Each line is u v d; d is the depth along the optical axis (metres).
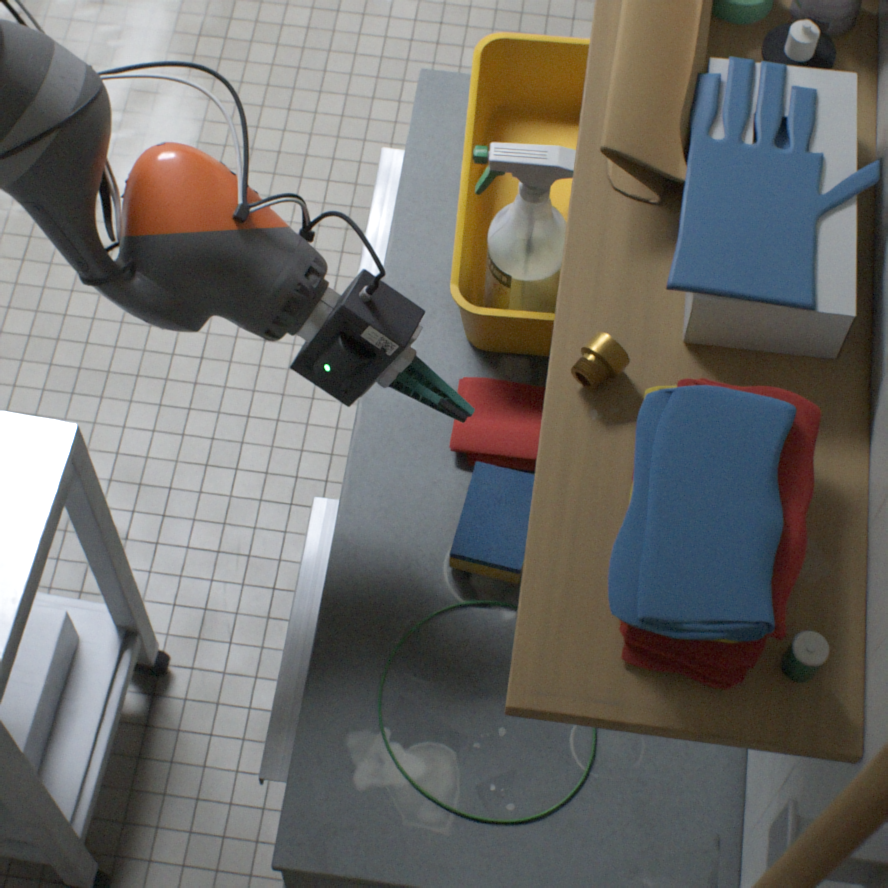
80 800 2.347
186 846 2.527
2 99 1.404
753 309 1.271
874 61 1.463
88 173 1.465
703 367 1.313
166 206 1.521
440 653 1.727
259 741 2.606
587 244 1.366
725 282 1.269
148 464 2.829
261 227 1.550
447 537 1.789
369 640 1.732
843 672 1.196
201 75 3.225
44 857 2.309
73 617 2.463
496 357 1.895
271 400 2.892
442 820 1.645
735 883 1.621
